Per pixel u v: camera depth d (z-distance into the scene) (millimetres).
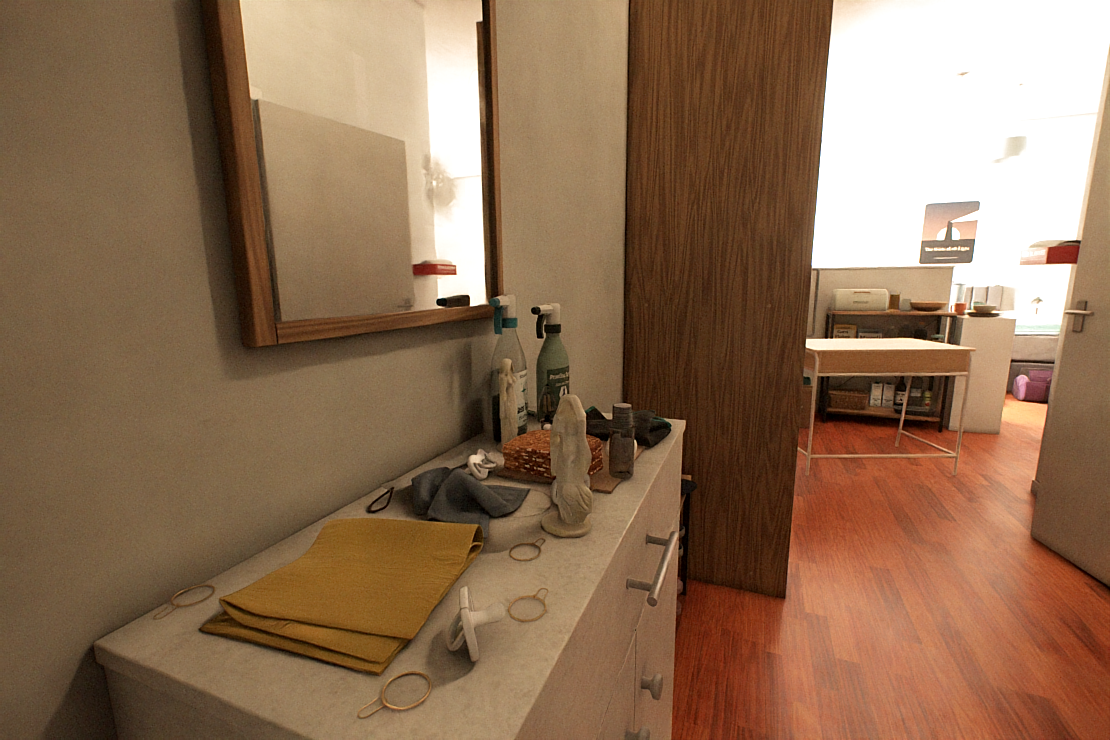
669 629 970
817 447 3437
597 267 1512
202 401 449
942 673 1449
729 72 1582
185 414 436
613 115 1574
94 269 370
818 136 1522
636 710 689
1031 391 4624
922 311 3781
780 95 1541
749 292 1669
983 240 6468
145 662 360
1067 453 2029
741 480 1783
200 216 438
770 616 1702
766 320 1664
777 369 1676
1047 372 4595
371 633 377
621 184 1708
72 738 375
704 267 1709
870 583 1883
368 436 647
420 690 333
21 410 338
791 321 1636
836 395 4020
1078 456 1977
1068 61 4498
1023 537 2211
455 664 355
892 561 2030
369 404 645
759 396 1712
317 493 575
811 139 1530
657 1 1625
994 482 2816
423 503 583
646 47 1660
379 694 330
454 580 450
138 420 403
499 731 302
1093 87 5112
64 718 369
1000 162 5301
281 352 521
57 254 350
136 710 380
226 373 468
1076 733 1253
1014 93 5043
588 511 539
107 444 384
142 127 394
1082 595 1801
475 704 321
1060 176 6090
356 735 300
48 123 342
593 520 570
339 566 461
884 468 3041
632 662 643
